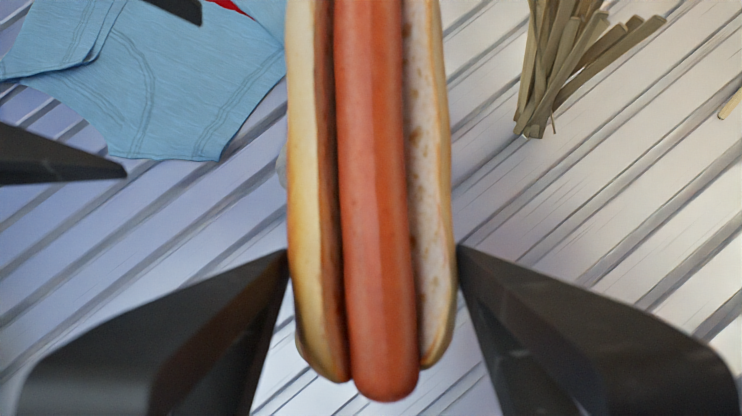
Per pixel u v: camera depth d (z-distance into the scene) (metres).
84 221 0.387
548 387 0.109
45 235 0.389
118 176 0.125
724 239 0.343
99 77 0.422
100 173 0.121
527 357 0.115
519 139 0.380
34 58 0.428
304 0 0.130
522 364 0.113
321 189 0.131
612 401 0.068
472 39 0.395
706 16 0.378
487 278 0.117
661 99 0.364
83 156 0.115
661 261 0.332
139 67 0.419
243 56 0.411
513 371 0.112
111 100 0.414
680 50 0.373
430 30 0.137
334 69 0.138
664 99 0.364
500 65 0.386
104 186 0.394
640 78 0.370
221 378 0.112
